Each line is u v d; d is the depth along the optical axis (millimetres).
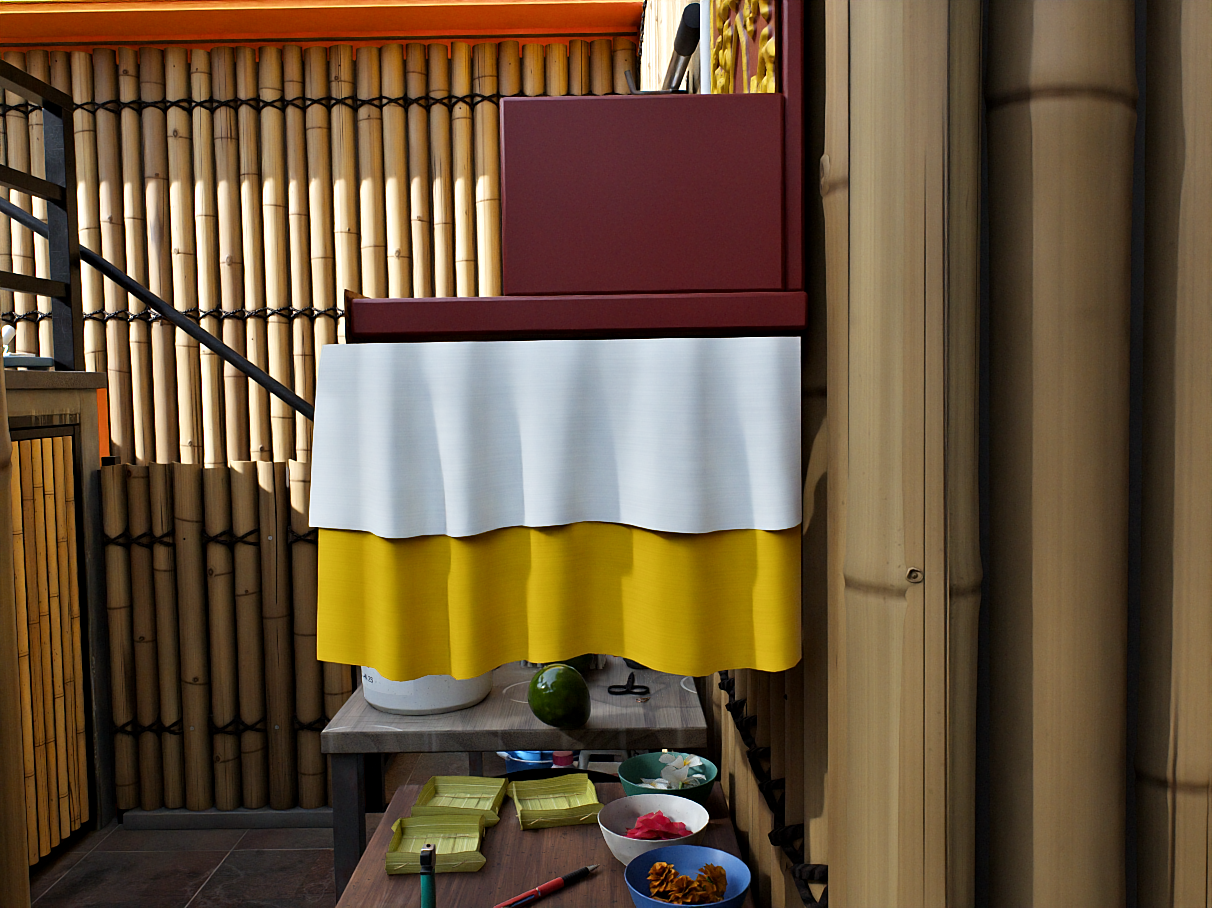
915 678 537
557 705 1272
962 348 532
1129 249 539
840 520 635
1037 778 548
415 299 670
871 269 541
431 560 666
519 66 3982
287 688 3017
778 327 670
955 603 536
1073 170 522
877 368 541
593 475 661
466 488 646
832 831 659
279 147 3985
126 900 2604
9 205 3028
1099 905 546
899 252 529
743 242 673
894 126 528
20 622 2643
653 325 670
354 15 3767
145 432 4047
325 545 673
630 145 670
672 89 1591
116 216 3999
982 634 571
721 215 672
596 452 661
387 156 3980
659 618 652
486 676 1434
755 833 1052
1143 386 562
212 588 2990
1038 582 542
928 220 522
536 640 657
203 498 3037
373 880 1024
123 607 2999
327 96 3977
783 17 670
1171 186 540
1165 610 554
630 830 1076
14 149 3979
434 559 666
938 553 529
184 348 4018
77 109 3967
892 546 539
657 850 990
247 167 3979
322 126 3972
